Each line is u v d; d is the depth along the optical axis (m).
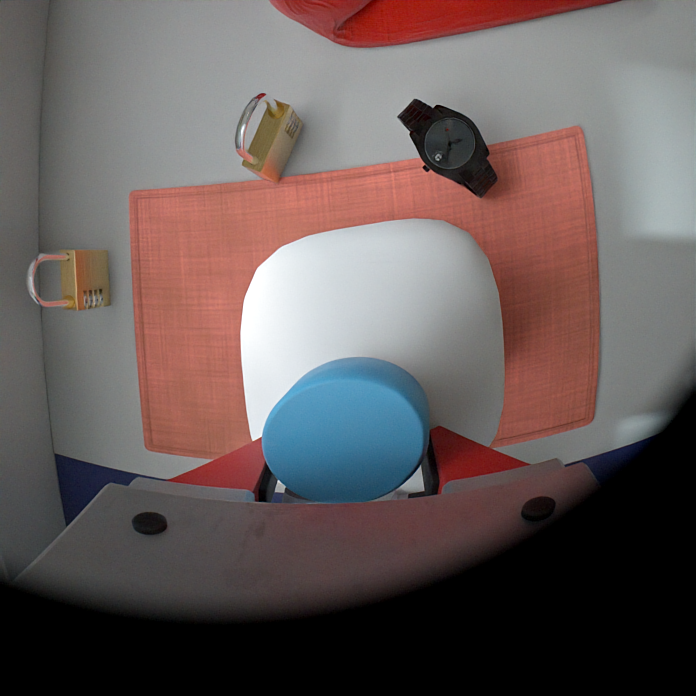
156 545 0.053
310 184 0.375
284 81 0.414
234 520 0.061
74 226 0.437
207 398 0.340
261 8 0.442
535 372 0.262
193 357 0.357
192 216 0.399
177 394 0.349
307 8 0.354
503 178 0.324
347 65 0.399
